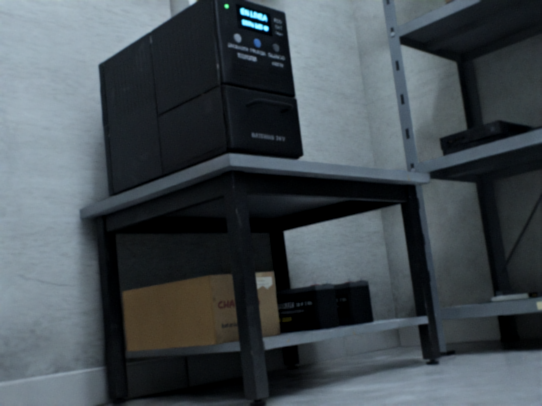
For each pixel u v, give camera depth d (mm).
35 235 1510
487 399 983
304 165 1343
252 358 1195
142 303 1461
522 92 2031
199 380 1726
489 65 2108
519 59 2040
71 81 1644
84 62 1679
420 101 2283
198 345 1328
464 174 1940
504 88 2071
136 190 1417
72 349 1520
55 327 1502
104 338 1578
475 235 2129
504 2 1788
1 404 1385
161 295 1415
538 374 1190
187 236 1795
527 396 969
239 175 1253
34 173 1536
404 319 1512
